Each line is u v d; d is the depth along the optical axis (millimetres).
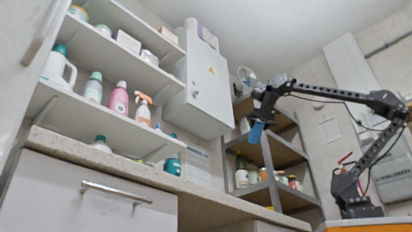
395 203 1597
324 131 2163
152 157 1332
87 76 1414
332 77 2307
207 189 835
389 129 1017
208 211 914
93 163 611
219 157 1927
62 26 1202
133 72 1441
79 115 1098
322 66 2421
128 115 1497
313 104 2292
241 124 1998
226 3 2066
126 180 672
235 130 2244
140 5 2037
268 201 1909
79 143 603
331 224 706
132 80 1489
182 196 794
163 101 1640
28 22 592
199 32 2012
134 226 635
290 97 2534
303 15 2165
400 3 2093
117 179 656
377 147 996
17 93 511
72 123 1142
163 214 707
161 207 712
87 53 1330
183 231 1118
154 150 1339
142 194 688
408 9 2068
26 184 513
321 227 739
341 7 2110
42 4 639
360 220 706
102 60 1369
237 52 2452
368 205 861
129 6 1934
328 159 2058
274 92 1256
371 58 2124
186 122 1701
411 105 1621
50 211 523
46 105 1028
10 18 565
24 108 511
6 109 485
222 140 2005
